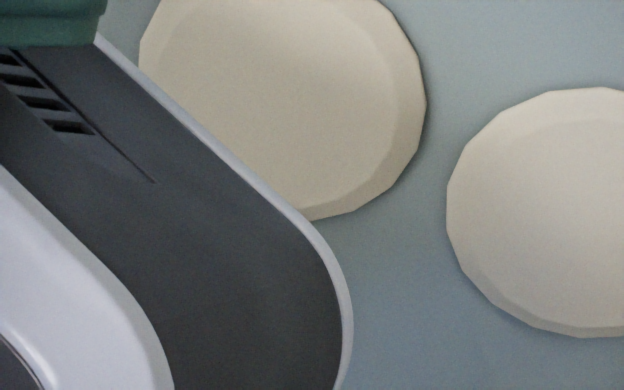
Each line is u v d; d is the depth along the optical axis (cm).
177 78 26.3
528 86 25.5
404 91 25.6
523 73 25.3
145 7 26.2
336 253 28.5
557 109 25.1
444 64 25.6
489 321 28.7
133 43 26.8
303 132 26.3
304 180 27.0
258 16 25.2
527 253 26.8
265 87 25.9
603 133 25.1
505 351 29.0
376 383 30.3
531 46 25.0
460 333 29.0
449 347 29.3
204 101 26.4
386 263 28.4
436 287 28.5
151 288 11.5
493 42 25.1
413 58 25.4
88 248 11.4
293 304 13.4
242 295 12.6
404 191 27.3
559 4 24.4
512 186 26.1
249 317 12.5
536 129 25.3
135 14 26.4
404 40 25.2
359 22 24.9
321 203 27.3
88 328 10.9
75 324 10.9
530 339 28.7
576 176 25.6
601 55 24.8
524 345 28.8
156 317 11.3
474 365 29.4
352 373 30.2
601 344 28.4
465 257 27.4
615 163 25.3
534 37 24.9
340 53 25.3
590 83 25.2
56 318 10.9
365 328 29.5
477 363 29.4
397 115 25.8
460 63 25.5
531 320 28.0
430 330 29.1
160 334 11.2
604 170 25.4
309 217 27.8
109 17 26.5
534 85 25.4
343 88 25.6
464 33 25.1
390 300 28.9
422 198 27.3
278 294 13.2
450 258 28.0
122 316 10.9
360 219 27.9
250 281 12.9
